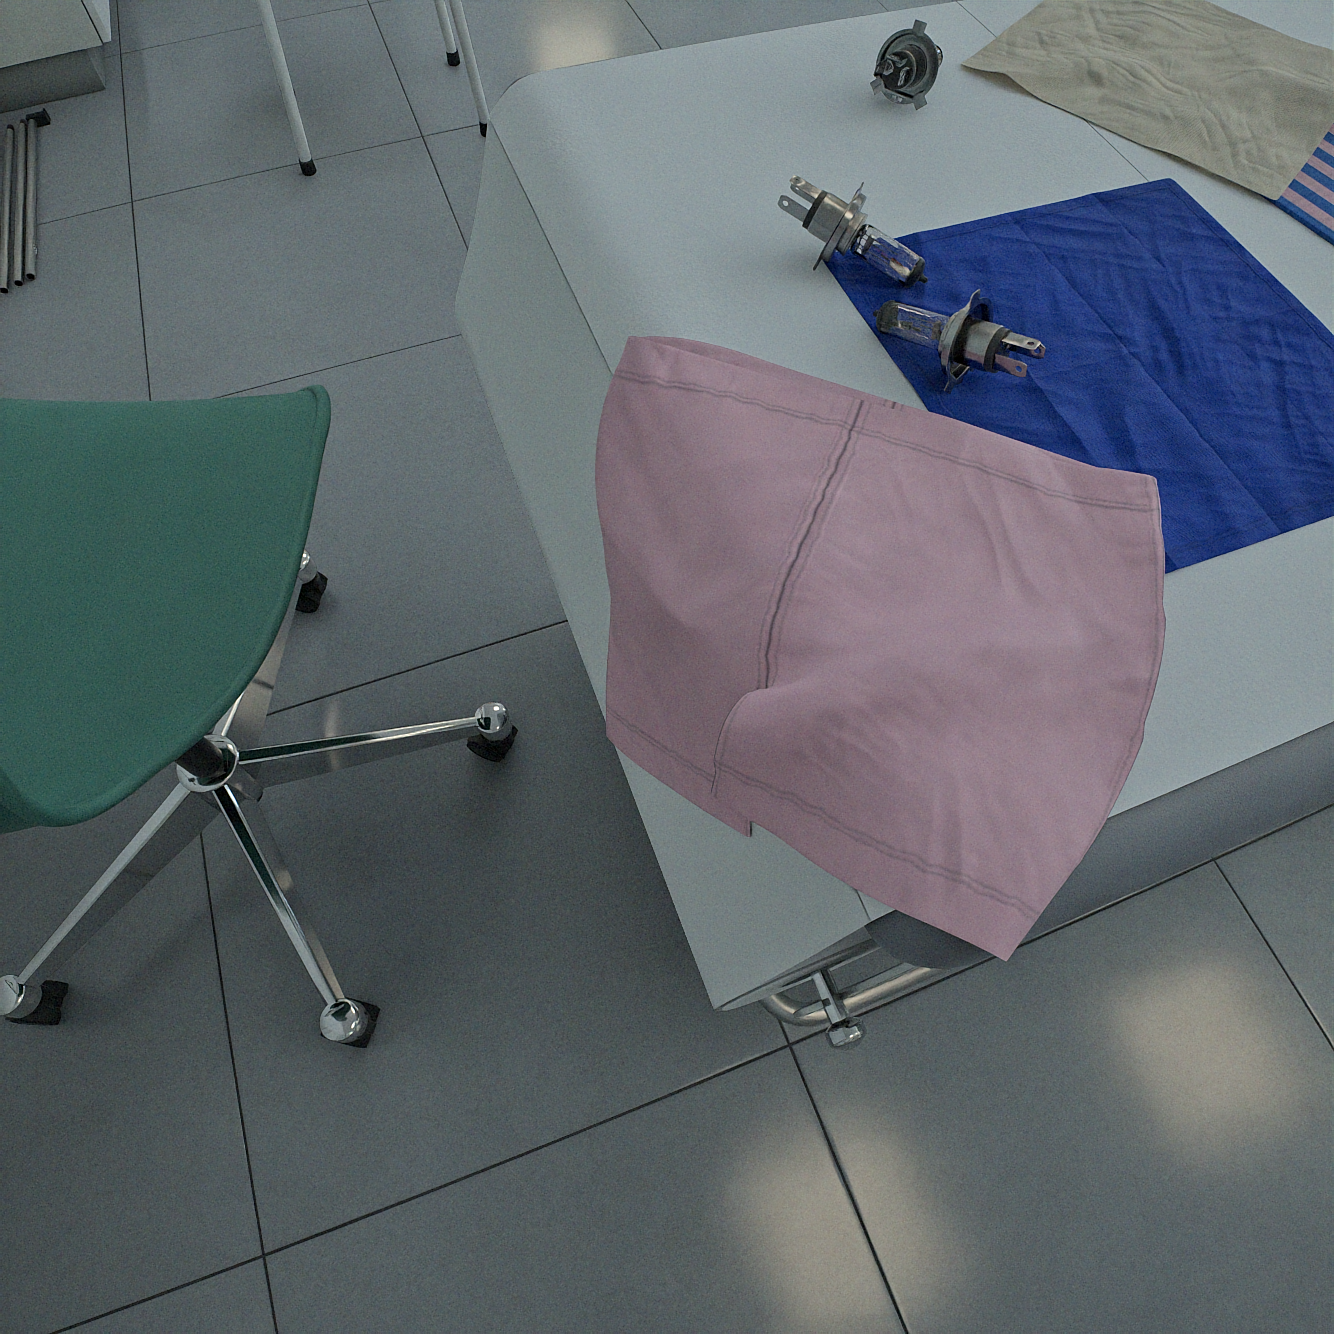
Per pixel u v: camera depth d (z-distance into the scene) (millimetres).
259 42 1872
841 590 369
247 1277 819
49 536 650
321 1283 819
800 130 534
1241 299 466
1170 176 521
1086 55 574
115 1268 819
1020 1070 918
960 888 312
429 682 1128
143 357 1401
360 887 1002
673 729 457
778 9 1958
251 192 1610
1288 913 999
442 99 1762
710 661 404
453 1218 848
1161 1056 925
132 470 666
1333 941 984
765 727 343
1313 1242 840
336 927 980
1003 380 431
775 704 342
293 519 622
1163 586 359
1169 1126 892
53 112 1745
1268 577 380
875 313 443
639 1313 812
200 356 1403
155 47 1866
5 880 997
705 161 517
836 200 445
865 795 335
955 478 400
